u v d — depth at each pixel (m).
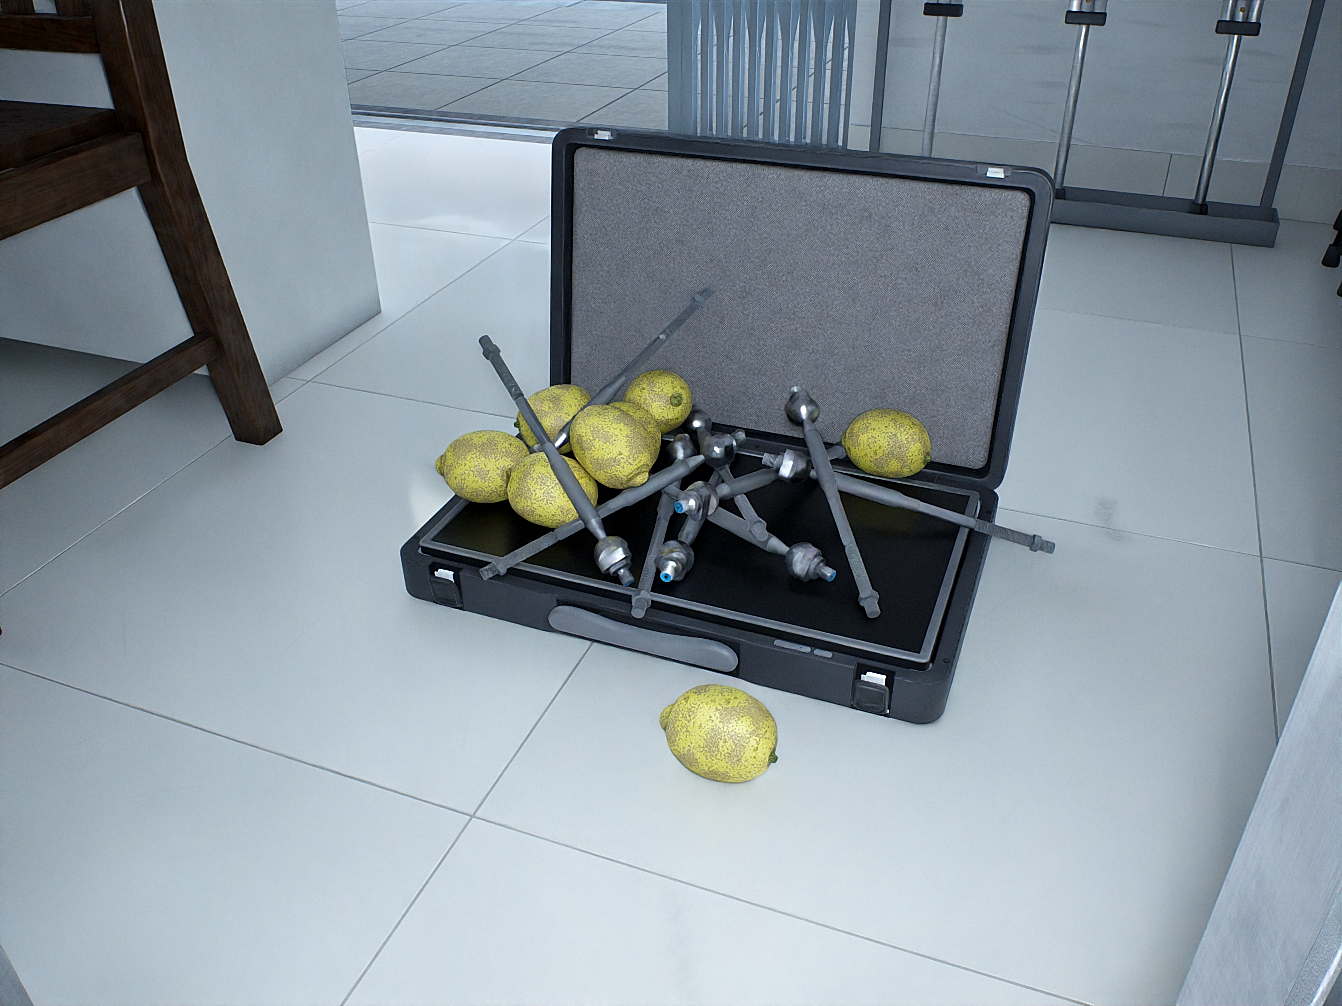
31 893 0.828
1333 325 1.666
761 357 1.262
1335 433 1.389
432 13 4.126
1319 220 2.052
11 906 0.818
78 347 1.547
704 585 1.050
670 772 0.927
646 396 1.226
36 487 1.321
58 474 1.346
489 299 1.787
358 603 1.124
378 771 0.931
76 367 1.600
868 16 2.173
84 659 1.055
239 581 1.158
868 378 1.225
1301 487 1.283
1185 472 1.315
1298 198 2.047
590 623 1.027
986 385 1.181
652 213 1.248
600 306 1.313
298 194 1.516
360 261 1.675
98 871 0.845
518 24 3.894
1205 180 1.967
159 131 1.151
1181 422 1.417
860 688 0.960
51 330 1.550
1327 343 1.612
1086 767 0.923
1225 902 0.184
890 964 0.771
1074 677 1.017
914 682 0.942
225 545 1.214
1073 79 1.979
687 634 1.025
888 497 1.120
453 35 3.739
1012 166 1.108
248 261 1.451
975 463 1.216
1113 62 2.055
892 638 0.981
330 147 1.560
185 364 1.265
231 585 1.152
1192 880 0.825
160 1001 0.753
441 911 0.813
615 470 1.089
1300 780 0.159
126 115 1.141
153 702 1.004
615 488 1.118
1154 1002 0.742
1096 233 2.014
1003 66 2.129
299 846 0.865
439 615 1.106
